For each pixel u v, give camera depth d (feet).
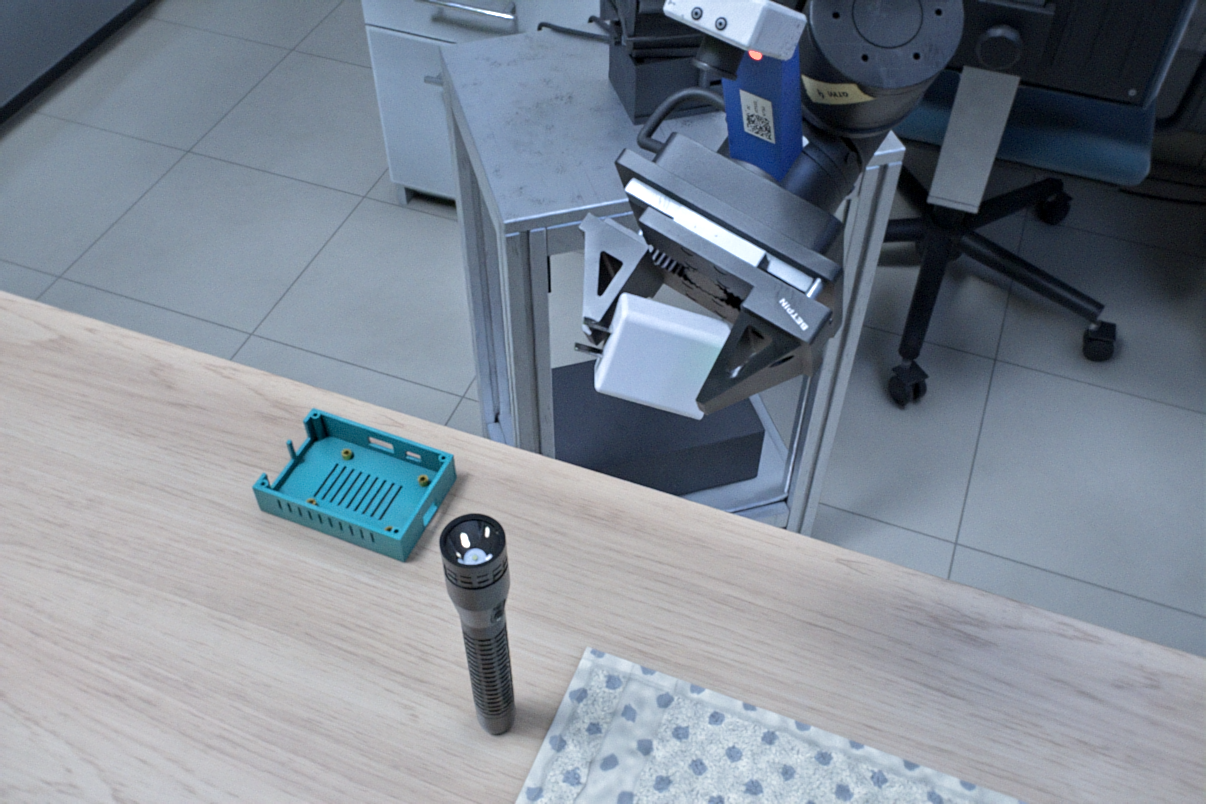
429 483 2.666
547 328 3.815
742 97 1.433
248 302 6.633
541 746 2.238
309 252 6.922
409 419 2.811
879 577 2.515
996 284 6.755
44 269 6.814
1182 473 5.829
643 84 3.655
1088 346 6.270
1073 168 5.145
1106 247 6.976
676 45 3.610
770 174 1.529
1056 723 2.290
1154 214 7.185
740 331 1.493
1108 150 5.076
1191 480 5.799
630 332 1.554
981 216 6.543
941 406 6.123
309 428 2.711
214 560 2.538
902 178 6.798
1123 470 5.840
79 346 2.971
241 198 7.260
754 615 2.451
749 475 5.150
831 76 1.388
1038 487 5.767
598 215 3.518
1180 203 7.257
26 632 2.418
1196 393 6.190
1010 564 5.463
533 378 4.010
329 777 2.211
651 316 1.555
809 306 1.448
